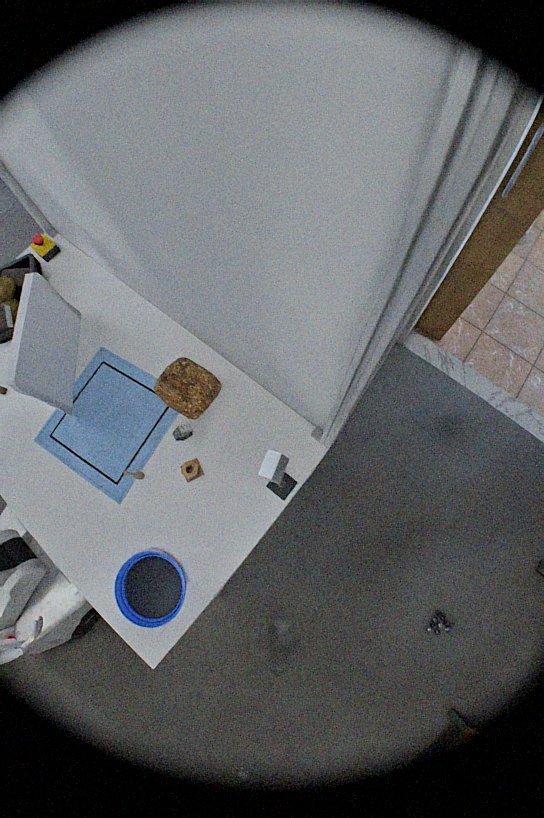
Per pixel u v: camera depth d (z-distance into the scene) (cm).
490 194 94.3
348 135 21.8
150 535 87.2
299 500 165.4
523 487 160.8
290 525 162.0
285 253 38.4
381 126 19.8
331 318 43.0
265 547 159.4
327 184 26.6
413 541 156.5
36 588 129.8
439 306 167.0
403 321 30.2
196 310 81.4
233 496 89.4
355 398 50.3
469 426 172.4
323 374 59.8
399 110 18.2
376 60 16.5
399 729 129.6
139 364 103.3
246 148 28.9
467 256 133.7
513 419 172.1
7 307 101.9
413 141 19.3
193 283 67.4
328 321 44.1
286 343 59.8
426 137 18.6
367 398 180.2
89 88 35.0
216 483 90.7
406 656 140.4
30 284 85.8
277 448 92.9
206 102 27.1
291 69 20.1
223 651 145.3
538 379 178.3
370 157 22.2
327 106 20.9
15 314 105.9
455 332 189.8
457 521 158.0
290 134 24.8
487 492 161.3
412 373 183.3
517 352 184.0
